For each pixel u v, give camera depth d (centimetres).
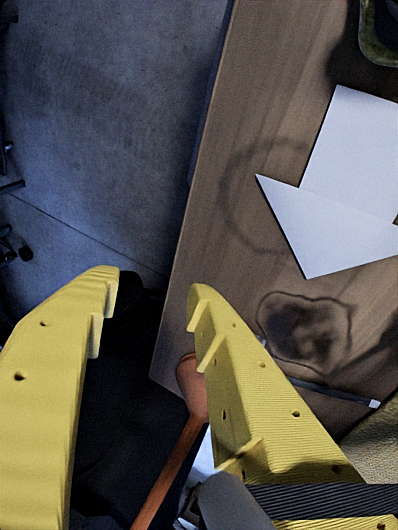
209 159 22.3
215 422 5.2
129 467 70.1
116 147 126.0
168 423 90.0
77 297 5.1
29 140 148.0
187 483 313.4
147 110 110.8
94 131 126.8
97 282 5.6
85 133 129.5
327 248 21.4
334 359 26.6
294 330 26.8
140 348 106.5
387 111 15.4
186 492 317.3
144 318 137.8
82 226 163.4
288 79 17.1
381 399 26.4
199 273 28.7
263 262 24.8
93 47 106.0
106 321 123.9
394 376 24.5
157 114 109.9
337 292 23.1
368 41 13.1
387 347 23.4
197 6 83.9
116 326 126.8
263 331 28.8
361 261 20.7
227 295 28.5
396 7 9.5
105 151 129.8
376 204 18.3
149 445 78.9
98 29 101.1
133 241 151.1
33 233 190.4
